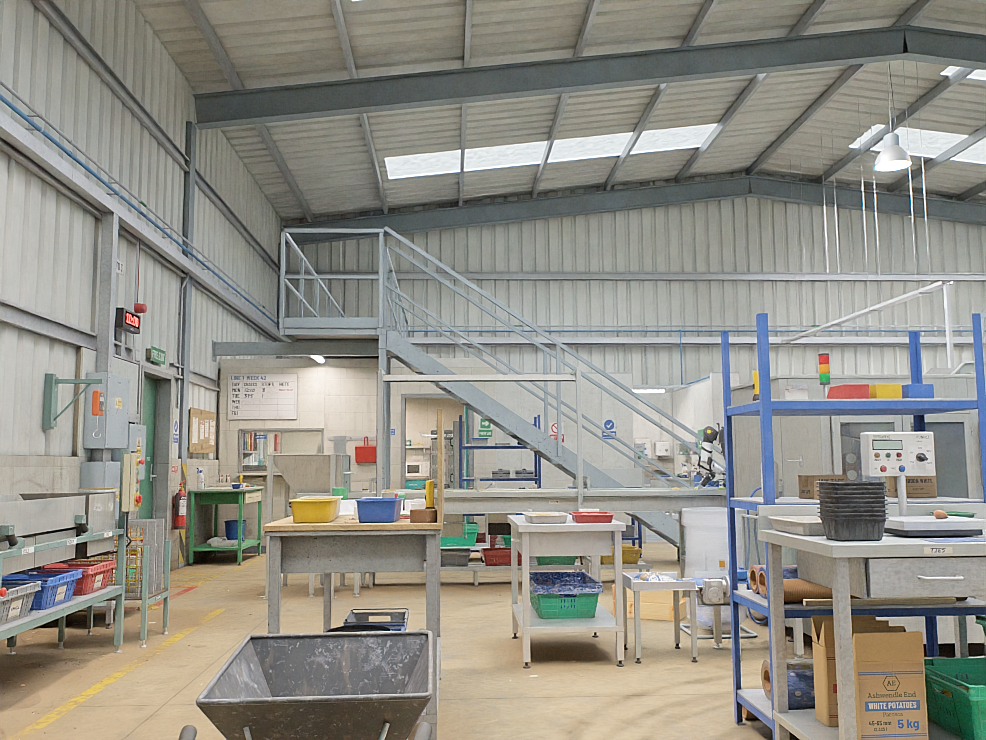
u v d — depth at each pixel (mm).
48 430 6679
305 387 11497
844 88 12882
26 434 6305
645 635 5703
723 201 16468
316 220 16094
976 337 3493
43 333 6468
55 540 4594
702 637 5566
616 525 4890
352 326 9518
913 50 10783
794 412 3659
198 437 10387
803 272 16337
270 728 2134
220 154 11703
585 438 12402
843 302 16370
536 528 4868
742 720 3770
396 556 3246
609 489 8312
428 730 1917
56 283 6805
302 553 3231
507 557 8143
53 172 6524
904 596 2700
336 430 11457
